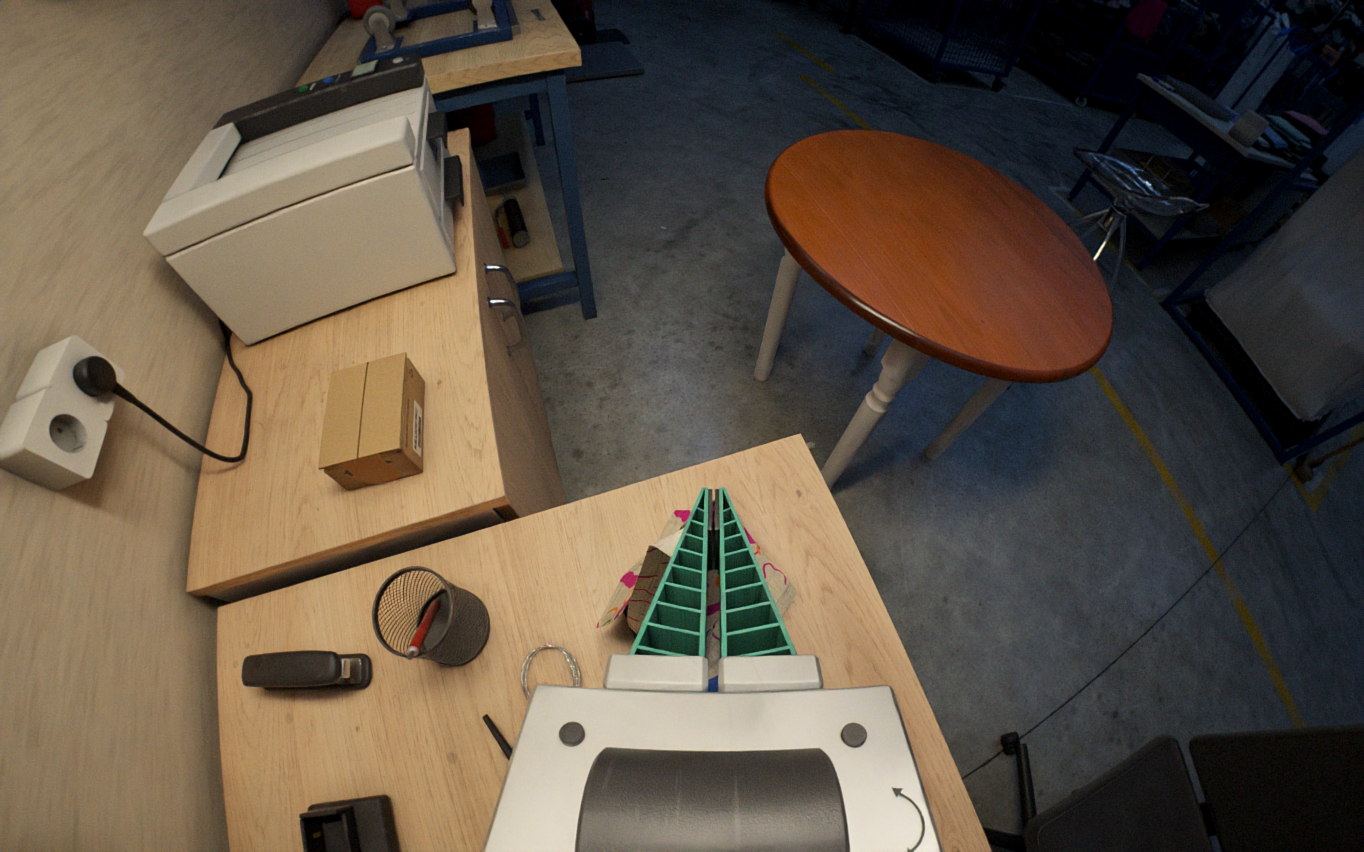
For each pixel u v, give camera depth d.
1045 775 1.010
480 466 0.493
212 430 0.478
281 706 0.379
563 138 1.033
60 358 0.252
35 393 0.234
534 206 1.594
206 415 0.488
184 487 0.424
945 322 0.704
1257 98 4.429
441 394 0.532
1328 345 1.396
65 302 0.284
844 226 0.800
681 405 1.481
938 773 0.412
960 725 1.079
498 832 0.075
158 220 0.358
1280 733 0.484
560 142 1.039
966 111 3.057
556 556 0.496
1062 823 0.598
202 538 0.411
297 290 0.517
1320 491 1.594
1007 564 1.307
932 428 1.520
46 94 0.249
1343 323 1.321
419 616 0.440
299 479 0.462
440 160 0.636
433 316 0.590
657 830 0.066
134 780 0.250
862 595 0.501
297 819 0.329
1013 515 1.389
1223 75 3.749
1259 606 1.271
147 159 0.394
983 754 1.042
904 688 0.455
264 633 0.411
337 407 0.445
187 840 0.272
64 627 0.237
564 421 1.422
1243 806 0.514
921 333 0.686
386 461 0.442
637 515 0.526
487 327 0.670
